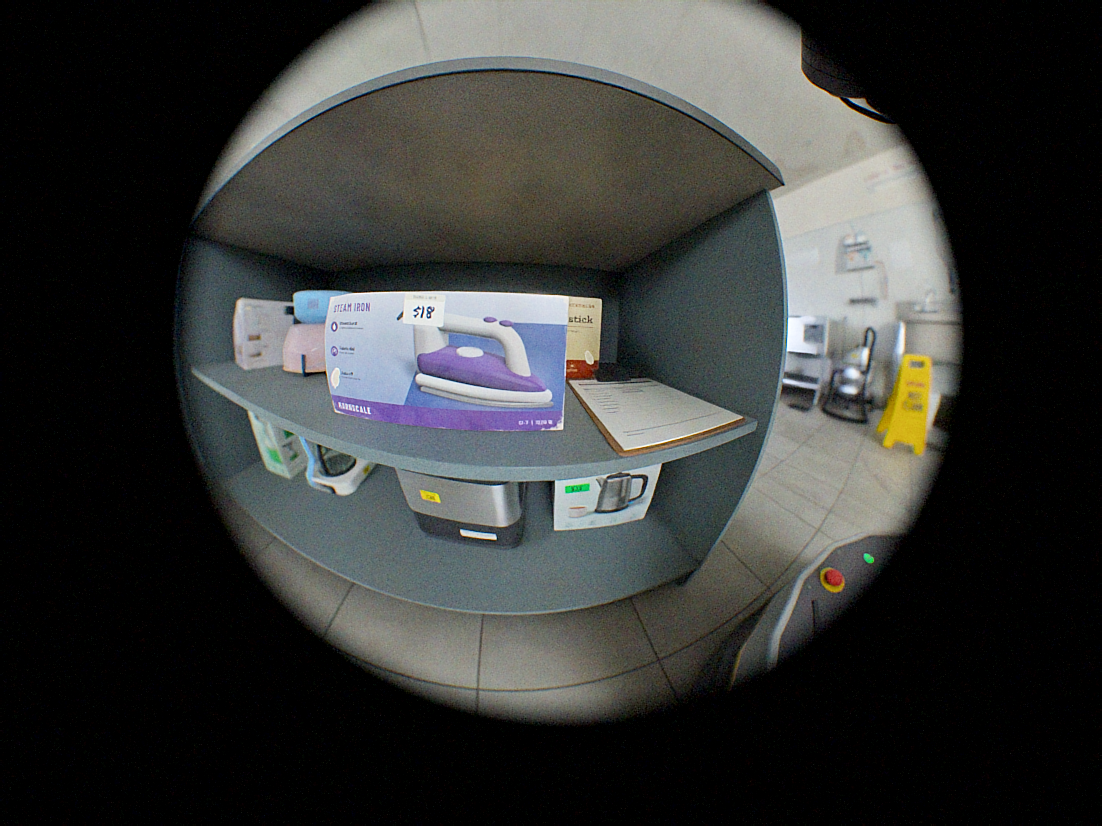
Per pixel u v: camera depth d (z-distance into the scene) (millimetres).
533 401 218
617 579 215
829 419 731
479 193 284
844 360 863
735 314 271
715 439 192
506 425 211
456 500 257
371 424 161
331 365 152
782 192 1467
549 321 216
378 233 351
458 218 361
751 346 239
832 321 1029
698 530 252
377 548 174
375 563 141
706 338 339
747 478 200
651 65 620
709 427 207
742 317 257
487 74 81
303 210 157
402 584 128
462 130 146
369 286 581
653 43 427
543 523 367
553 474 156
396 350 179
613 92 106
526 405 216
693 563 216
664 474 408
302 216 170
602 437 211
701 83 646
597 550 290
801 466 468
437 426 192
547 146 189
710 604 143
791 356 1734
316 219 202
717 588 176
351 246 375
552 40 487
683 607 158
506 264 686
